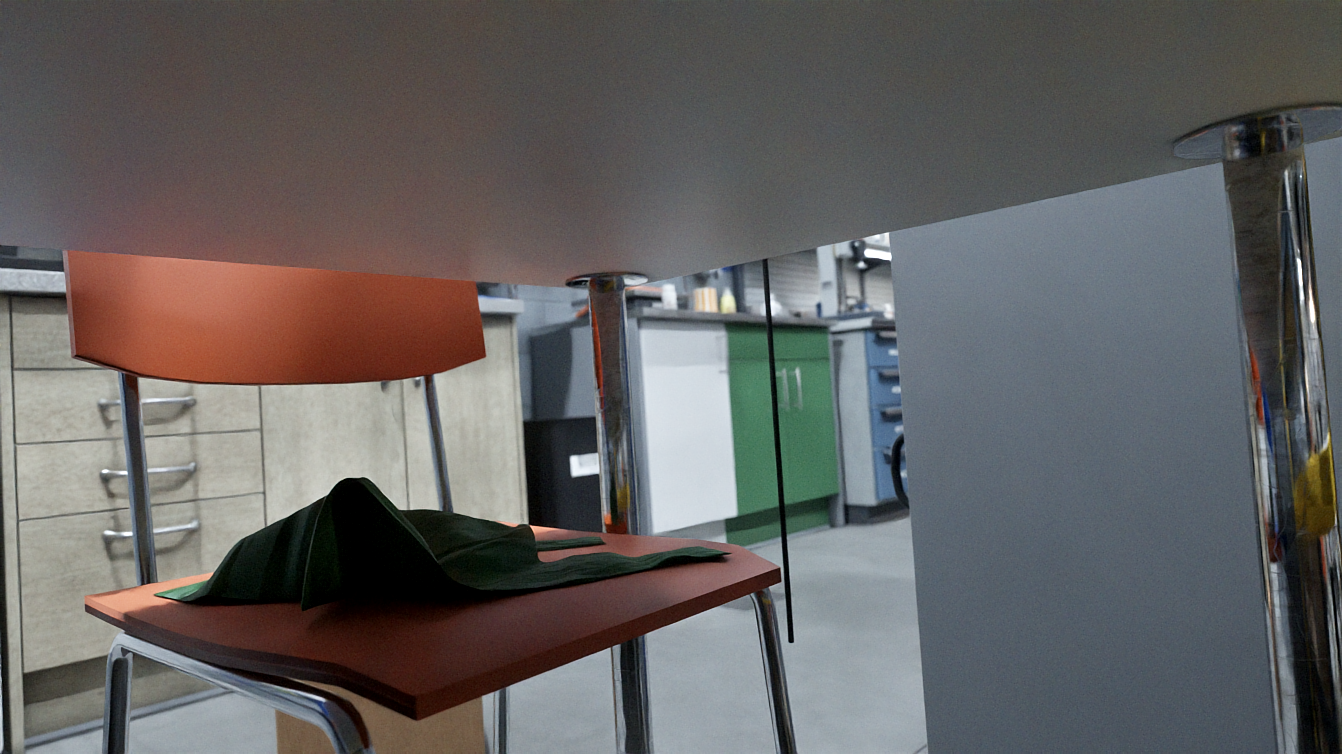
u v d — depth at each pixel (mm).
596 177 504
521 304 2404
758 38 325
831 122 430
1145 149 520
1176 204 744
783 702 689
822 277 3957
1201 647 737
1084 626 804
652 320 2850
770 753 1350
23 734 1552
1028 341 836
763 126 430
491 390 2356
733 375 3146
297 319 825
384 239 635
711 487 3008
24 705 1607
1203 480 734
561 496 2498
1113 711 787
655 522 2790
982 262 867
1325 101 448
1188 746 745
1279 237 473
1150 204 759
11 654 1548
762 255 811
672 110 398
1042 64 370
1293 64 390
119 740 631
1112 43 352
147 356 701
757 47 333
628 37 317
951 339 891
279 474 1920
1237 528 717
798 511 3496
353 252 675
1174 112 450
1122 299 776
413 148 429
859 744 1363
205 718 1692
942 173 546
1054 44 349
